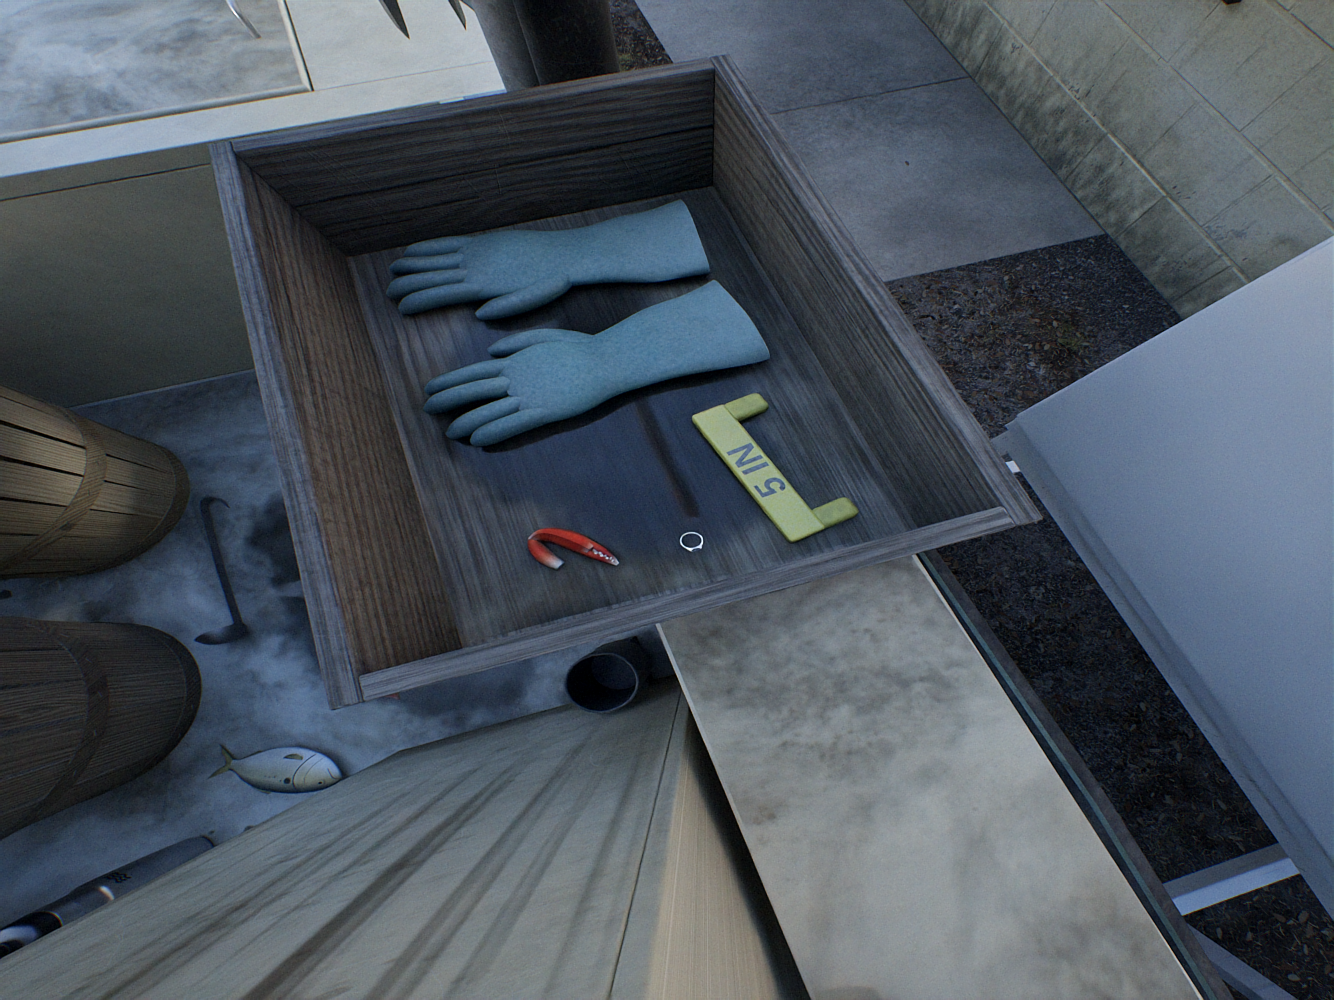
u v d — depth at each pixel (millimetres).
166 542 798
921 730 361
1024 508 277
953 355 1575
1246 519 470
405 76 556
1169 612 594
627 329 414
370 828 376
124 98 537
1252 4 1198
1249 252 1394
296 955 217
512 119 379
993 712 365
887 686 370
